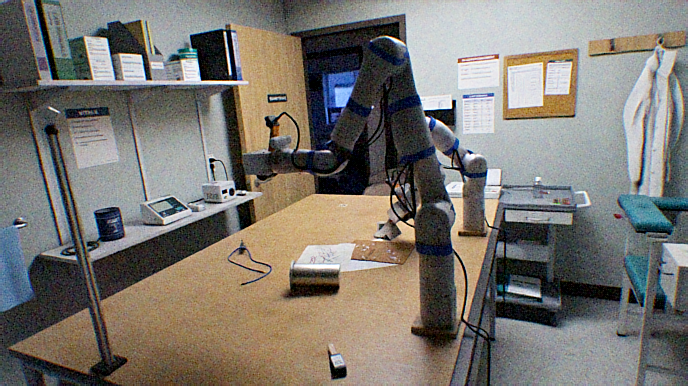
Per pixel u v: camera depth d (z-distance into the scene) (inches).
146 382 37.75
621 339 93.99
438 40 114.52
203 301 52.95
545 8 101.58
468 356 38.10
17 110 66.77
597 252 110.01
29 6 57.52
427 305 41.62
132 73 73.89
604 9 96.45
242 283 56.69
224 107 110.07
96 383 39.46
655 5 92.18
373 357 38.87
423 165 39.49
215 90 97.81
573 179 108.24
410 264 59.45
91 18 77.09
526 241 108.89
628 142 98.70
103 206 80.62
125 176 84.66
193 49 92.72
